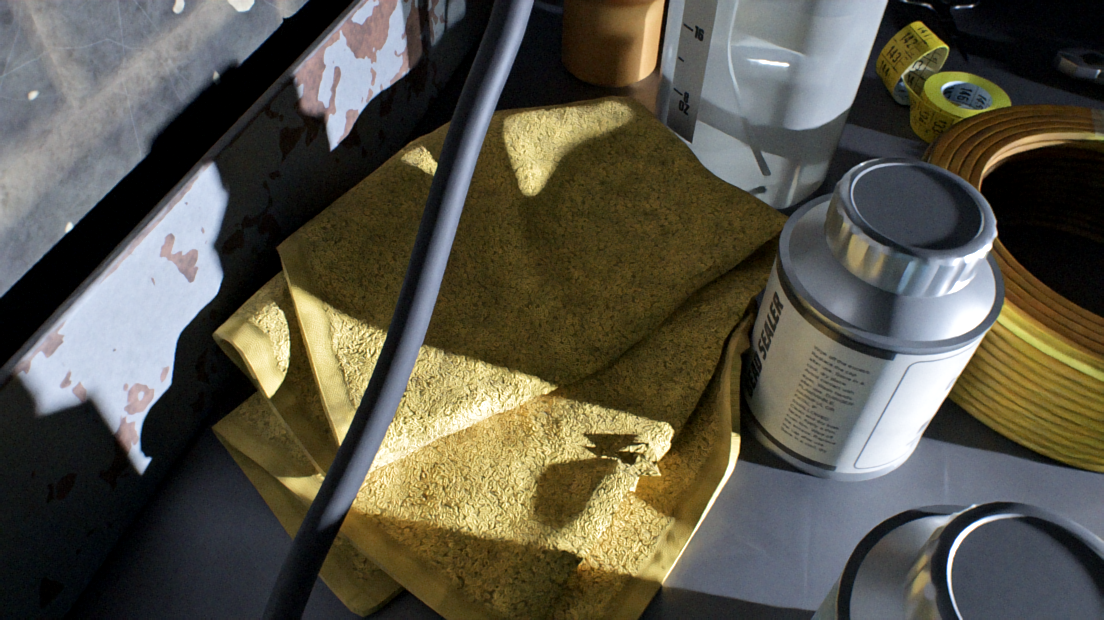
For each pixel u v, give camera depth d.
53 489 0.250
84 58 0.251
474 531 0.279
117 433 0.273
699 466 0.305
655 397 0.316
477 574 0.270
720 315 0.322
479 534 0.279
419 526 0.279
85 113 0.262
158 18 0.276
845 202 0.258
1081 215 0.392
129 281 0.260
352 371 0.297
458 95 0.468
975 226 0.252
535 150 0.364
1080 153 0.371
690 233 0.346
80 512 0.264
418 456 0.296
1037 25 0.533
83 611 0.272
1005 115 0.372
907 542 0.206
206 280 0.299
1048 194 0.389
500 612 0.262
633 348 0.328
